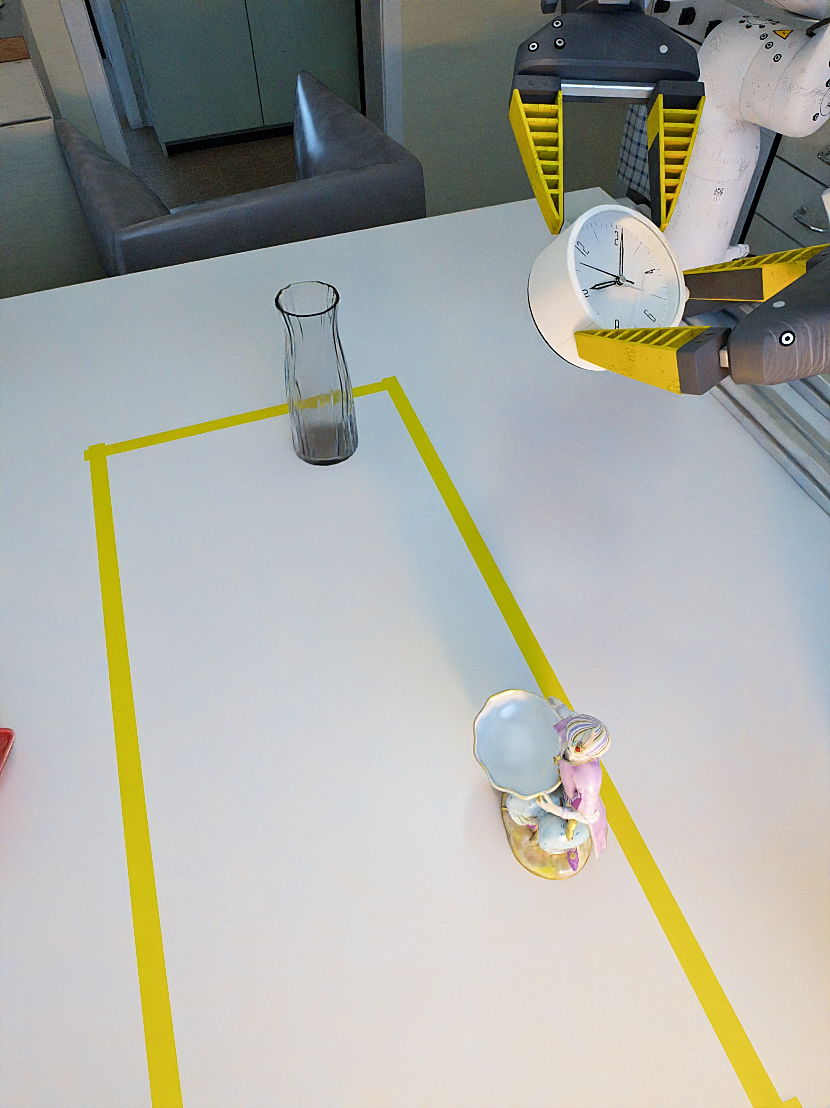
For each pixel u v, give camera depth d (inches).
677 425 35.87
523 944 21.49
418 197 63.77
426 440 35.40
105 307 43.23
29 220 75.50
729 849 23.11
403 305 42.84
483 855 23.12
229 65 121.68
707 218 36.79
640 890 22.38
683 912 21.96
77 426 36.46
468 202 107.24
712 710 26.18
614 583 29.83
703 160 34.97
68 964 21.28
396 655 27.82
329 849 23.31
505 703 22.88
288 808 24.16
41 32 75.28
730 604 29.09
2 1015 20.46
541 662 27.53
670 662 27.45
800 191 65.89
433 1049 19.87
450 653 27.84
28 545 31.55
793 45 30.09
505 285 44.07
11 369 39.54
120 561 30.92
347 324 41.69
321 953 21.41
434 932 21.73
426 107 94.94
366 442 35.38
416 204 64.10
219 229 57.55
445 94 94.53
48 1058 19.81
